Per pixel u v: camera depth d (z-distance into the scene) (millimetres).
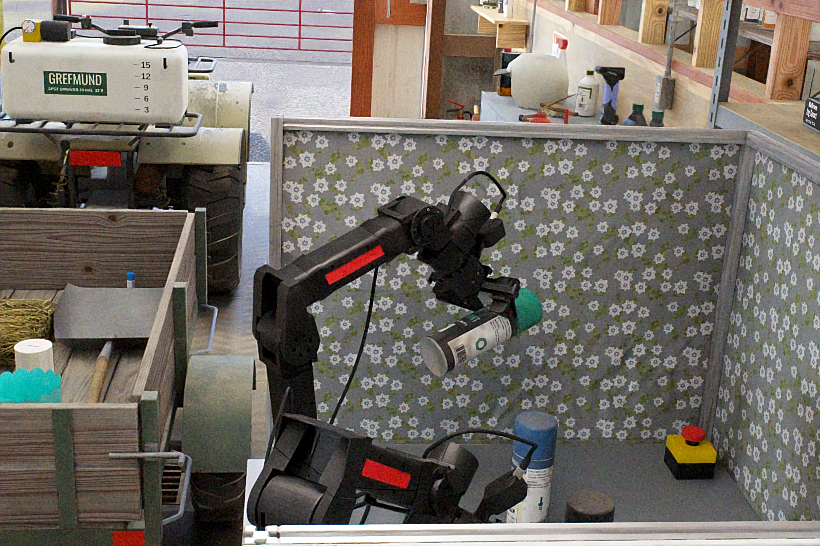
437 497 1284
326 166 1834
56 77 4337
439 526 648
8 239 3732
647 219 1923
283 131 1807
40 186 5007
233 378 3067
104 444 2387
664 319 1988
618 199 1906
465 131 1819
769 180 1829
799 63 3098
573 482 1915
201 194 4701
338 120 1791
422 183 1860
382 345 1948
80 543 2476
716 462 2013
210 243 4701
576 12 5337
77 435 2373
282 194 1841
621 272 1950
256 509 1085
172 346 3061
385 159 1840
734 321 1959
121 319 3509
